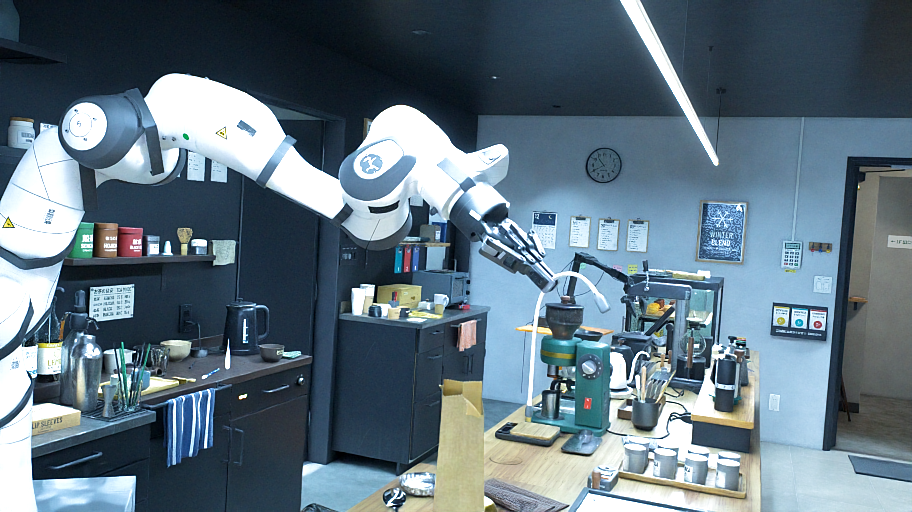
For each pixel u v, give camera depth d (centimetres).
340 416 447.9
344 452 466.9
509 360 632.8
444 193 103.3
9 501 112.6
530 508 143.5
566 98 528.6
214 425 280.6
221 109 106.3
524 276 626.4
